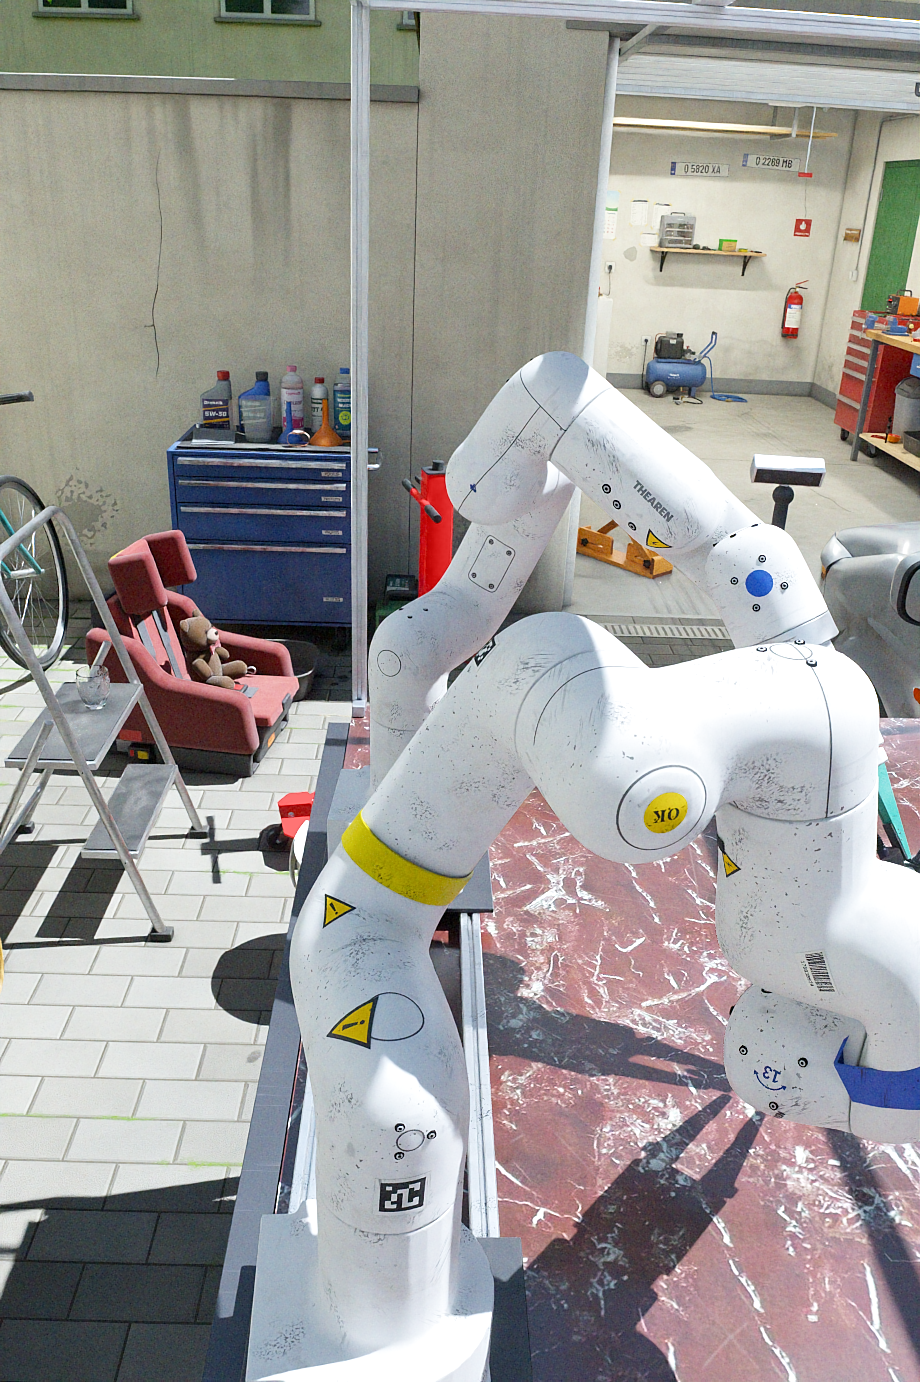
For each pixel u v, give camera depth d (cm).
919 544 237.5
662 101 886.7
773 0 348.0
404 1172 50.1
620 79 430.2
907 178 798.4
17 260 378.7
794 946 51.9
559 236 379.8
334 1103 49.8
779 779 47.2
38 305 385.6
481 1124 81.5
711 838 123.2
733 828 51.1
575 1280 71.5
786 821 48.8
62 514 241.0
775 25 114.4
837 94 440.5
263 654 331.1
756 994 59.7
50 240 376.1
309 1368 55.4
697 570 89.1
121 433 406.6
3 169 365.5
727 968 102.1
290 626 418.8
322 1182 52.9
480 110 361.5
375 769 105.6
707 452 747.7
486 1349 59.2
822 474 132.3
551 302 389.6
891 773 139.2
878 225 851.5
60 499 417.1
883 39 116.2
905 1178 80.1
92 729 237.4
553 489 93.4
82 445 408.2
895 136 815.7
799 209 925.6
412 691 99.8
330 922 57.8
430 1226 53.0
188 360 395.5
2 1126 191.7
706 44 315.0
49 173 366.6
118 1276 165.9
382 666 99.5
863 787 48.5
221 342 393.0
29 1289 162.9
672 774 44.5
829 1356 67.0
